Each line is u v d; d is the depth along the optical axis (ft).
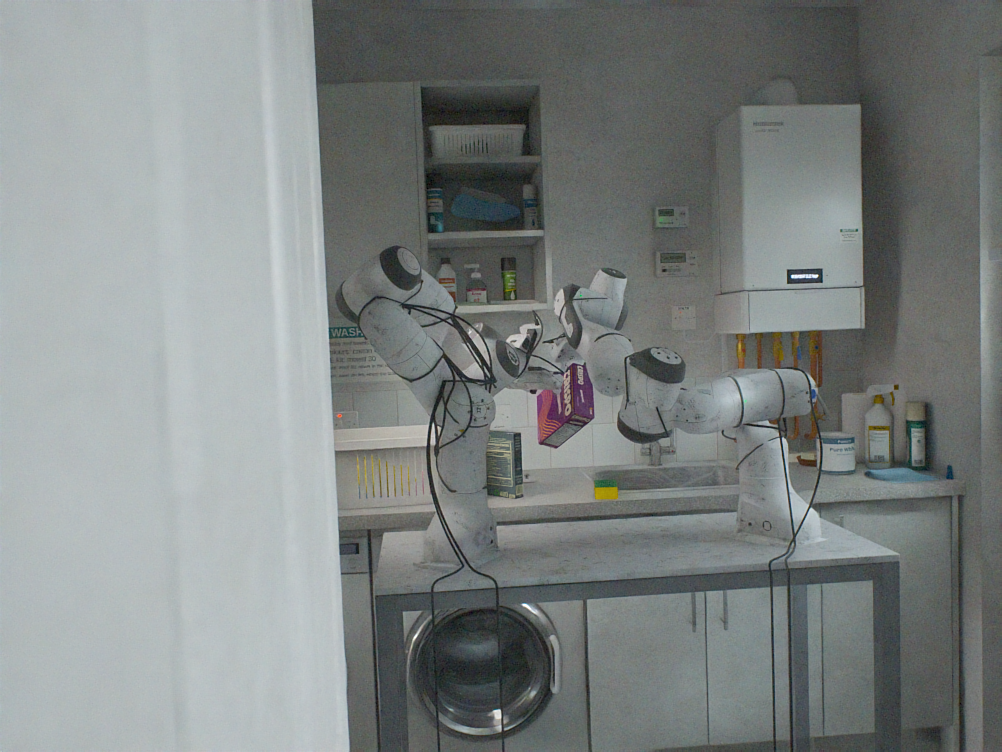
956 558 8.388
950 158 8.348
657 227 9.754
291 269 1.419
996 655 8.206
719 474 9.657
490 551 6.286
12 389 0.273
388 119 8.507
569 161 9.743
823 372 10.117
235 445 0.770
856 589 8.314
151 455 0.444
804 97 9.941
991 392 8.052
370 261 6.153
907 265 9.165
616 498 7.988
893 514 8.305
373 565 7.932
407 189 8.562
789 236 9.008
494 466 8.327
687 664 8.206
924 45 8.692
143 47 0.552
